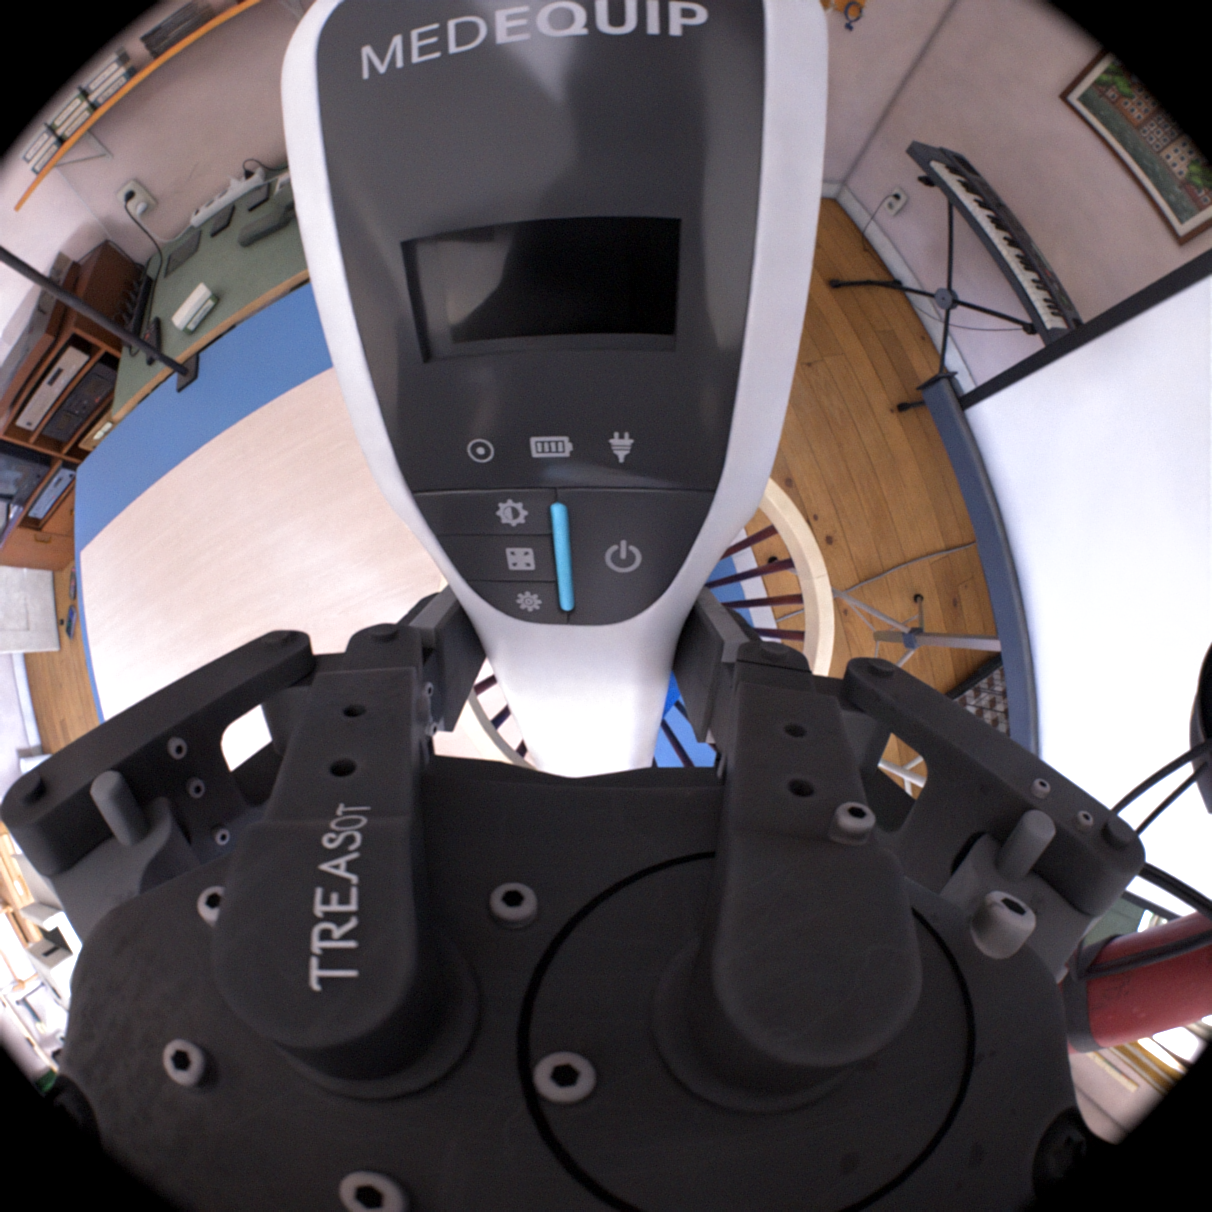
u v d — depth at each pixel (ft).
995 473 1.899
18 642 3.089
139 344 1.297
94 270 1.410
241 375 1.822
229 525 1.791
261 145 1.845
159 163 1.203
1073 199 1.446
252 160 1.950
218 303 2.113
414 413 0.175
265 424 1.812
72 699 4.189
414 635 0.227
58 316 1.263
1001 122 1.498
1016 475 1.744
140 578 1.755
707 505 0.207
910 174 3.331
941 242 3.685
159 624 1.755
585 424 0.179
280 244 2.142
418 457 0.192
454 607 0.279
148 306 2.082
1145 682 1.070
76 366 1.753
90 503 1.749
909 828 0.166
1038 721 1.929
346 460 1.824
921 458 4.772
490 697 1.819
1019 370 1.438
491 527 0.222
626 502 0.209
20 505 2.255
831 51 1.929
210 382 1.812
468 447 0.188
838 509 4.699
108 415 2.594
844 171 4.256
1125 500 1.061
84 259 1.390
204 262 2.114
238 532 1.793
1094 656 1.432
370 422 0.181
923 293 3.895
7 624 2.871
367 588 1.813
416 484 0.204
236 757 1.758
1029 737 1.930
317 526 1.811
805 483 4.693
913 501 4.745
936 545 4.742
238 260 2.126
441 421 0.178
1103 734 1.373
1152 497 0.893
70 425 2.206
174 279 2.098
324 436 1.823
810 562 0.887
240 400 1.818
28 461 1.945
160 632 1.755
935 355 4.847
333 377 1.831
